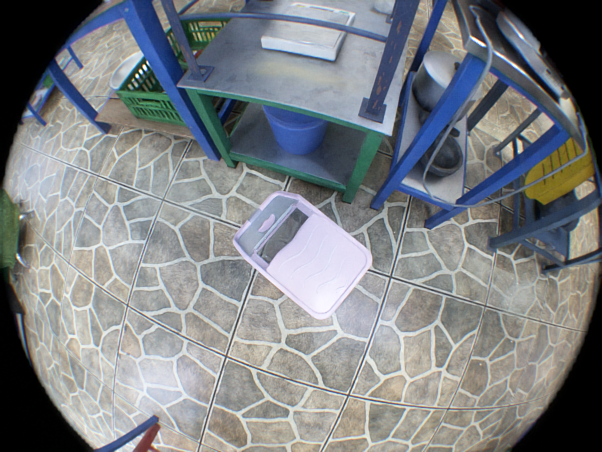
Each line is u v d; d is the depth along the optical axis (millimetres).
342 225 990
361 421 832
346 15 548
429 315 917
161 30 423
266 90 540
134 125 933
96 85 1201
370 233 983
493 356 866
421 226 987
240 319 922
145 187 1030
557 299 899
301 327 916
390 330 909
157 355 886
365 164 690
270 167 922
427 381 860
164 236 985
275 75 549
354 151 921
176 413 832
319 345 902
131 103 823
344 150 922
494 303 917
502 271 944
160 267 960
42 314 892
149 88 923
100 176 1049
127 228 993
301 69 553
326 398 858
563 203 632
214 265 962
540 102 234
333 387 867
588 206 365
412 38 1226
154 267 959
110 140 1091
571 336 831
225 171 1037
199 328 913
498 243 895
